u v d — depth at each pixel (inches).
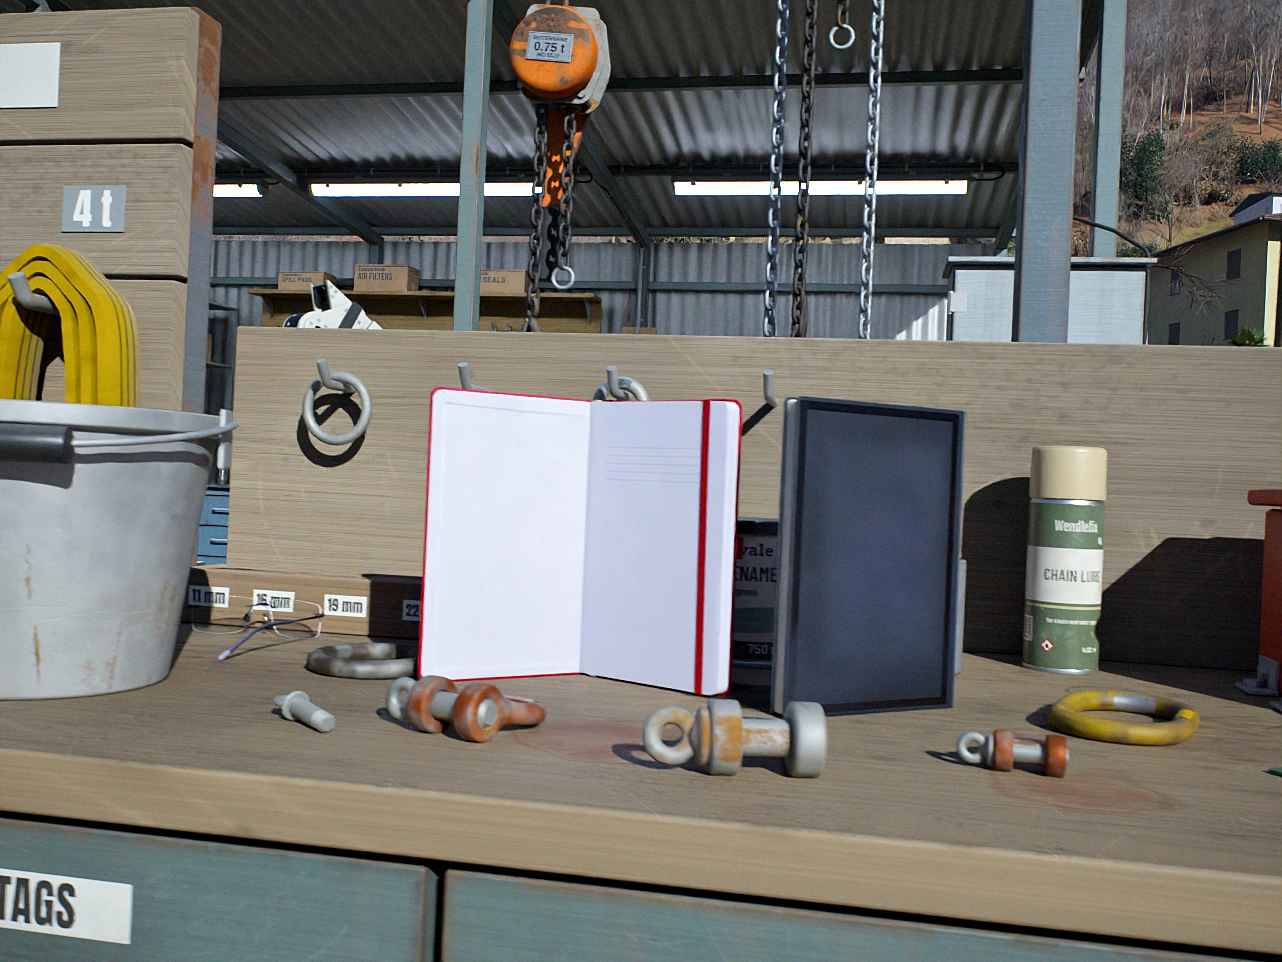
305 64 167.36
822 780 23.46
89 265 46.44
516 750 24.85
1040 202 55.55
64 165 49.01
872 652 30.69
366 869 22.03
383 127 190.67
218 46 50.65
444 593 32.50
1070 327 98.24
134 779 22.46
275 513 49.31
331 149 201.70
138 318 48.26
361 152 201.80
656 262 235.65
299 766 22.72
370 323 71.98
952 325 100.17
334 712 27.88
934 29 146.37
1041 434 43.39
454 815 21.21
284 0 148.73
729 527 32.02
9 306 45.66
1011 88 162.24
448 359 47.91
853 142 184.16
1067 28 55.41
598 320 234.13
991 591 43.66
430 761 23.57
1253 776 25.51
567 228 61.15
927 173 190.66
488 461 33.15
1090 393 43.07
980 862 19.43
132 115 48.42
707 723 23.16
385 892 21.95
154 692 29.30
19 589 27.16
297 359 49.20
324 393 48.95
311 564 48.97
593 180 210.62
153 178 48.20
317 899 22.21
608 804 21.03
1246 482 42.01
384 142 196.10
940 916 19.60
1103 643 42.88
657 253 235.54
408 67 166.38
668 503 32.94
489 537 33.20
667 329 235.12
